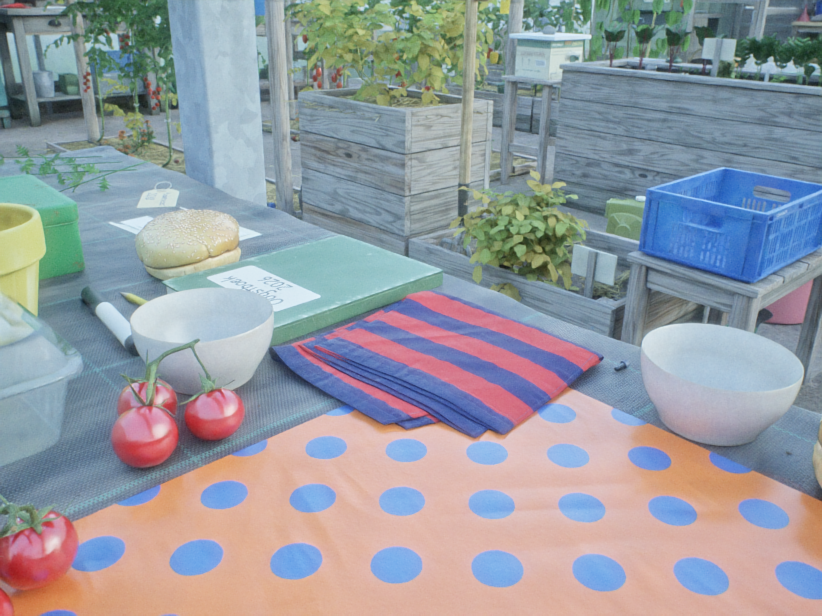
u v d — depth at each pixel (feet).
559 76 13.428
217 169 3.931
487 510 1.340
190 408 1.491
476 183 8.796
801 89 9.699
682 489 1.407
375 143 8.184
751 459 1.510
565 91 12.409
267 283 2.227
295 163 15.906
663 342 1.720
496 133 19.747
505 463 1.475
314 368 1.810
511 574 1.193
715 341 1.733
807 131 9.814
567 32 18.474
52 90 20.040
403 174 7.975
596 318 6.580
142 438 1.381
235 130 3.935
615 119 11.855
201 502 1.347
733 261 5.629
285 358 1.836
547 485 1.411
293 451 1.501
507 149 14.153
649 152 11.568
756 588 1.174
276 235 2.835
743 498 1.385
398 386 1.711
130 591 1.145
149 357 1.639
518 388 1.703
